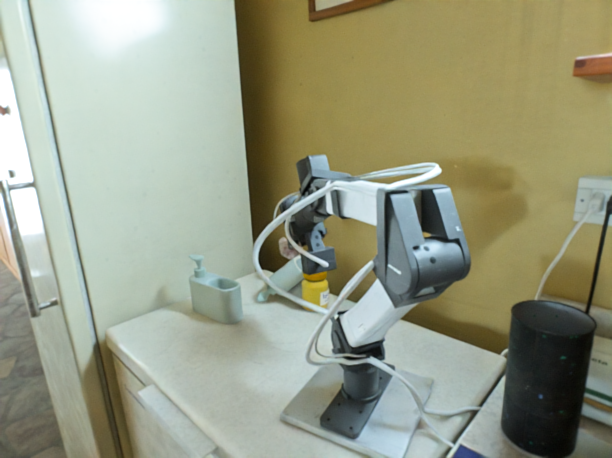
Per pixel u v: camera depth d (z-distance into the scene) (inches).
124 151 39.18
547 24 28.70
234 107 47.75
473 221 35.96
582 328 21.15
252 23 50.43
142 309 43.31
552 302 22.34
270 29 48.45
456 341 34.74
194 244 46.80
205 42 43.59
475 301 37.57
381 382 28.33
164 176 42.68
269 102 51.52
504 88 31.69
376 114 40.59
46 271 38.89
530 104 30.65
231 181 49.20
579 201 28.11
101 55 36.24
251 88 53.35
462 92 34.08
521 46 30.18
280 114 50.60
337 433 24.37
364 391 26.15
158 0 39.14
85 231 37.73
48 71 33.46
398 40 37.13
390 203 17.83
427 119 36.85
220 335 37.23
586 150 28.79
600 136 28.02
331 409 25.88
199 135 44.94
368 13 38.68
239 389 29.60
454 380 29.65
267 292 43.63
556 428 20.34
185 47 42.00
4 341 100.79
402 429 24.48
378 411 26.07
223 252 50.08
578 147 29.10
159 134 41.51
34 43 32.79
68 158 35.66
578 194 28.06
